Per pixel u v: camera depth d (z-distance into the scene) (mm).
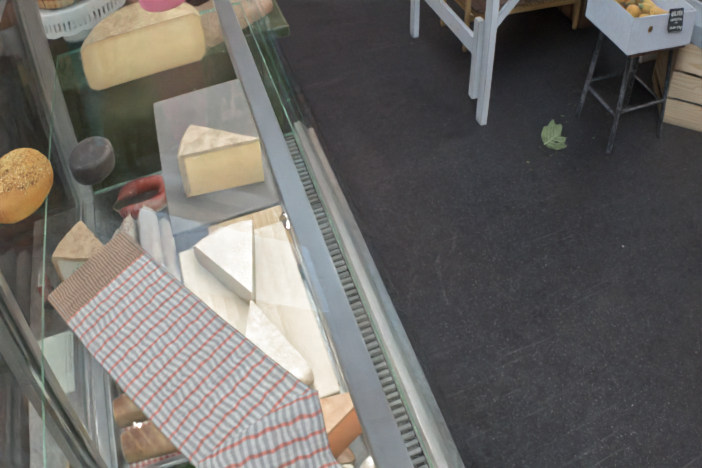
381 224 2390
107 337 432
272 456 353
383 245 2319
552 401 1850
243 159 931
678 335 1956
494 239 2305
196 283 832
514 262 2226
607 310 2055
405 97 2920
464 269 2221
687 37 2279
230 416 388
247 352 419
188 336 430
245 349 421
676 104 2645
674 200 2383
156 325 438
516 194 2455
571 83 2951
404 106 2874
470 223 2366
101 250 489
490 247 2281
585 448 1735
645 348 1939
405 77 3031
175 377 409
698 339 1935
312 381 713
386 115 2835
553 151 2616
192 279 837
